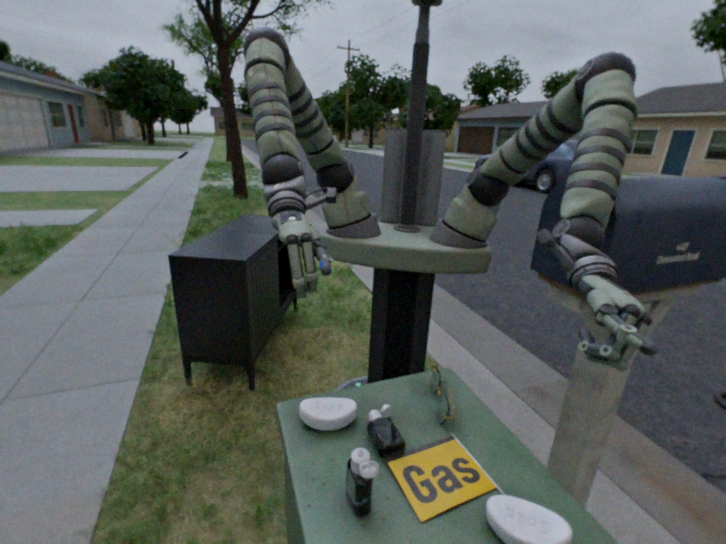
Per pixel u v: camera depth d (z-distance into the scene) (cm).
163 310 269.3
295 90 90.4
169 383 206.2
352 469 45.6
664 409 203.6
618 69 69.7
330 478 51.4
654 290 80.0
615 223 66.5
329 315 285.0
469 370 228.3
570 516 47.7
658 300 91.6
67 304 285.8
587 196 60.5
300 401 65.7
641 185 72.0
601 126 64.3
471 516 47.1
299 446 56.4
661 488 156.9
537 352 252.8
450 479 51.7
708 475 163.7
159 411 185.8
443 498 48.9
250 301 188.6
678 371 238.8
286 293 276.0
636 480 160.1
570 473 100.6
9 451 158.2
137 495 143.6
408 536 44.5
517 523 43.9
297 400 66.0
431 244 111.1
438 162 127.4
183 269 182.3
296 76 89.3
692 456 173.4
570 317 305.7
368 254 111.1
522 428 184.0
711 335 287.1
